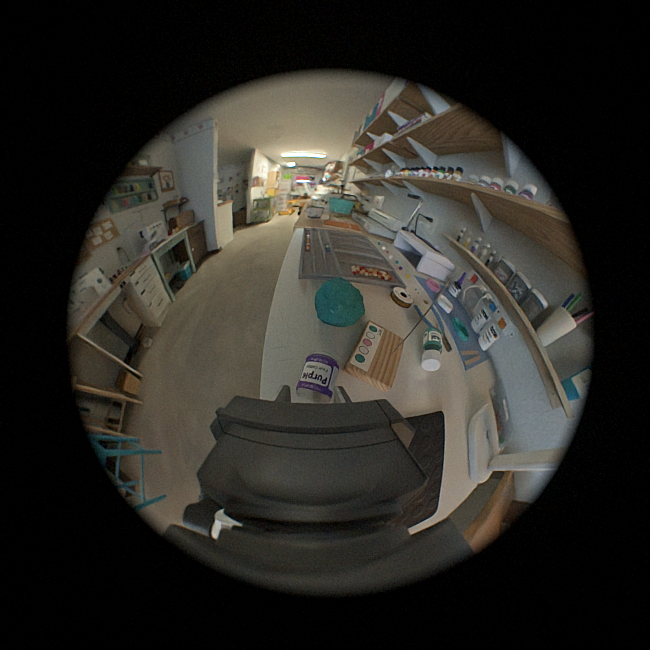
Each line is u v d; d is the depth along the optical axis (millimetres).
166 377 601
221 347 914
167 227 655
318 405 76
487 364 235
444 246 431
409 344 218
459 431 132
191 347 834
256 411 62
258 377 864
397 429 60
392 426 59
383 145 273
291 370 166
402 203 615
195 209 904
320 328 207
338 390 129
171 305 993
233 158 1032
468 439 116
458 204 249
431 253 344
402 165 401
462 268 354
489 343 225
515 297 138
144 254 392
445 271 395
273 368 163
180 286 1146
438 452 113
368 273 308
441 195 298
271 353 173
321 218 624
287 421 59
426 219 447
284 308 217
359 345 181
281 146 1063
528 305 97
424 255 359
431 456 110
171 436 366
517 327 154
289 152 1475
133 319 485
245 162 1476
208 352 862
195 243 1189
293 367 169
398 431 60
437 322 271
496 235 155
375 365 169
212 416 618
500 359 218
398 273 358
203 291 1200
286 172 3388
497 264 195
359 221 645
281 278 259
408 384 178
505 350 200
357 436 54
